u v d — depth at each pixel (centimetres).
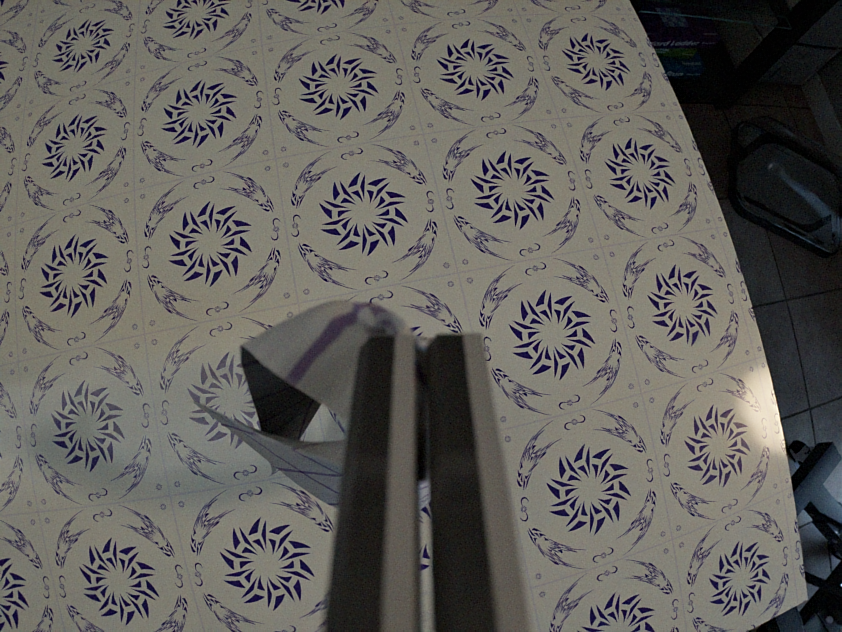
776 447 45.3
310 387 10.3
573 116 50.2
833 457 114.1
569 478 43.0
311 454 12.2
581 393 44.6
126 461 39.7
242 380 42.1
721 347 46.7
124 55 47.3
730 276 48.4
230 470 40.6
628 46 53.1
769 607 41.9
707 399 45.6
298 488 40.8
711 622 41.3
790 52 133.5
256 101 47.3
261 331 43.1
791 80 149.4
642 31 53.9
